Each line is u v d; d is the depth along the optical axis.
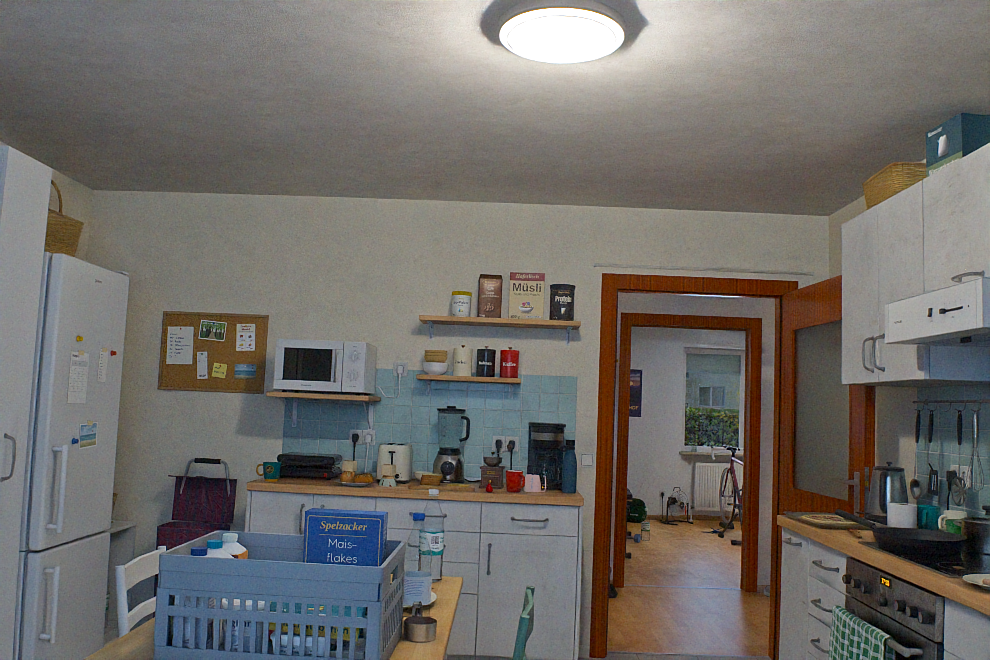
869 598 2.529
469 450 4.487
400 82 2.920
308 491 3.888
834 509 3.753
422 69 2.798
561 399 4.504
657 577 6.578
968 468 2.900
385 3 2.334
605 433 4.472
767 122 3.153
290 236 4.614
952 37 2.358
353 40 2.587
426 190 4.408
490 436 4.492
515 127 3.349
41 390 3.152
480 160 3.825
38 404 3.159
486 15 2.385
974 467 2.876
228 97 3.125
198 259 4.611
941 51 2.454
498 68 2.764
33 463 3.138
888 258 3.089
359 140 3.598
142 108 3.274
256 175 4.233
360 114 3.267
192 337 4.562
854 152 3.452
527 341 4.536
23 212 3.026
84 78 2.967
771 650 4.435
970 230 2.519
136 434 4.527
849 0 2.186
